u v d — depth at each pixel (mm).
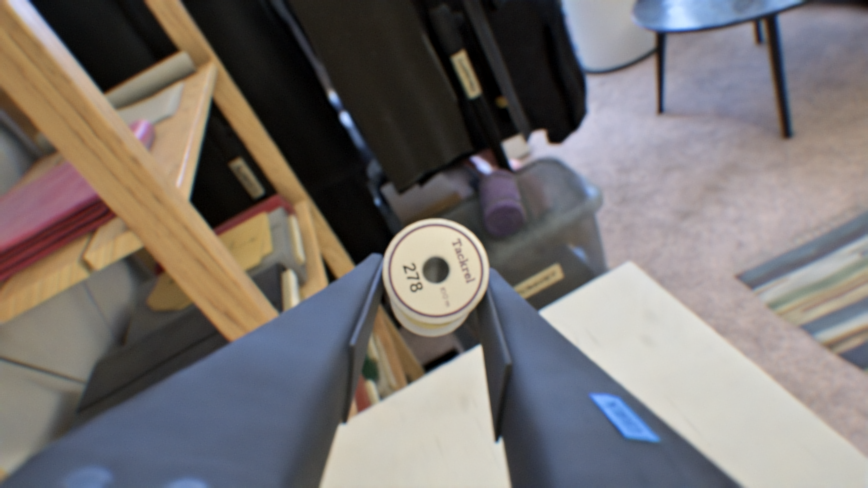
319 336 108
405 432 521
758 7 1621
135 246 468
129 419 74
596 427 86
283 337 105
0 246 496
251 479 66
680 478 76
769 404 400
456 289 150
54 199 549
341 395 103
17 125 993
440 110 1199
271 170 1133
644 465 78
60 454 66
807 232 1476
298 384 89
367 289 142
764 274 1433
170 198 459
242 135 1090
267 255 894
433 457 487
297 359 97
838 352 1206
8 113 982
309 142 1519
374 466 507
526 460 86
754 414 400
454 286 150
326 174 1570
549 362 109
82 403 711
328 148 1545
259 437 74
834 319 1264
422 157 1236
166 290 944
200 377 87
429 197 1912
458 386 536
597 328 517
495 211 1083
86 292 963
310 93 1477
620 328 505
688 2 1850
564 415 89
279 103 1457
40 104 406
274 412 80
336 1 1055
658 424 90
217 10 1330
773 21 1645
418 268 151
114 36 1303
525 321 131
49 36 409
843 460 356
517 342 118
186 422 75
